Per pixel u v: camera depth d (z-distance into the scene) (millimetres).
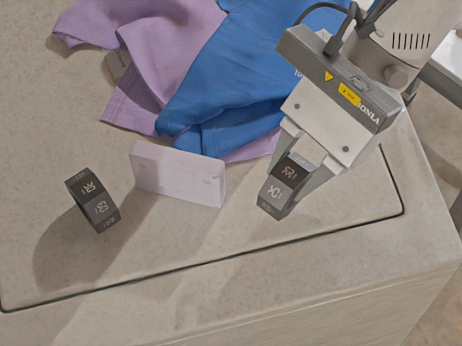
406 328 1164
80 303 892
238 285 900
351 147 787
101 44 1046
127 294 896
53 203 948
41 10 1079
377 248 918
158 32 1029
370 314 1027
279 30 1045
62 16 1048
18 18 1073
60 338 874
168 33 1034
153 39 1026
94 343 871
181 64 1008
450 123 2031
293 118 815
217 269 909
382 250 917
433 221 933
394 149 977
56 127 996
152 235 928
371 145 795
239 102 970
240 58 1013
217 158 954
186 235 928
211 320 882
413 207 942
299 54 728
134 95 1012
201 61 1010
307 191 829
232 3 1076
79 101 1013
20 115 1004
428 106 2055
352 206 943
